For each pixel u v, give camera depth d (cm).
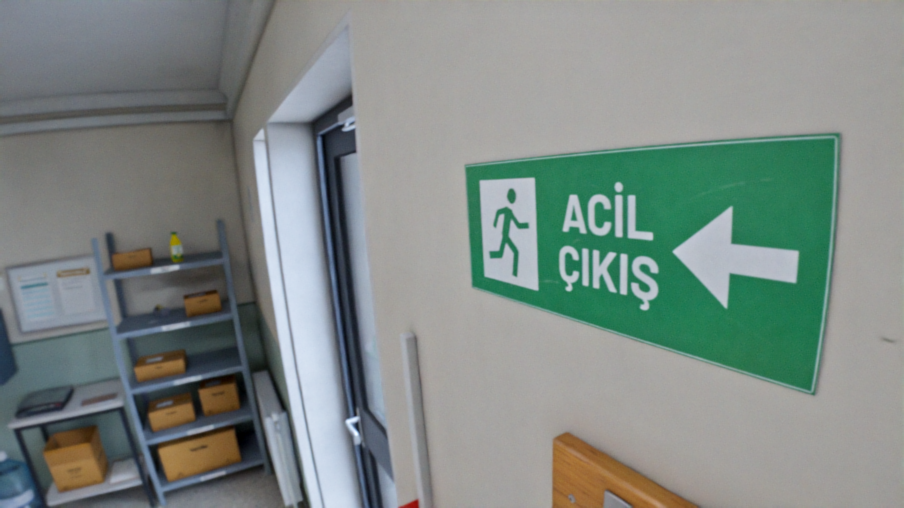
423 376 57.4
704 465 23.7
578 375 32.1
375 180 61.7
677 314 24.0
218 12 155.4
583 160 28.3
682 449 24.9
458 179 42.4
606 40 25.3
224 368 266.1
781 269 18.7
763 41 17.8
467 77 38.5
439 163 45.2
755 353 20.3
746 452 21.3
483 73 36.4
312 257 161.8
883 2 13.3
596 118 27.1
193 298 259.3
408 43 47.2
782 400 19.5
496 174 36.7
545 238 32.7
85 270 247.6
